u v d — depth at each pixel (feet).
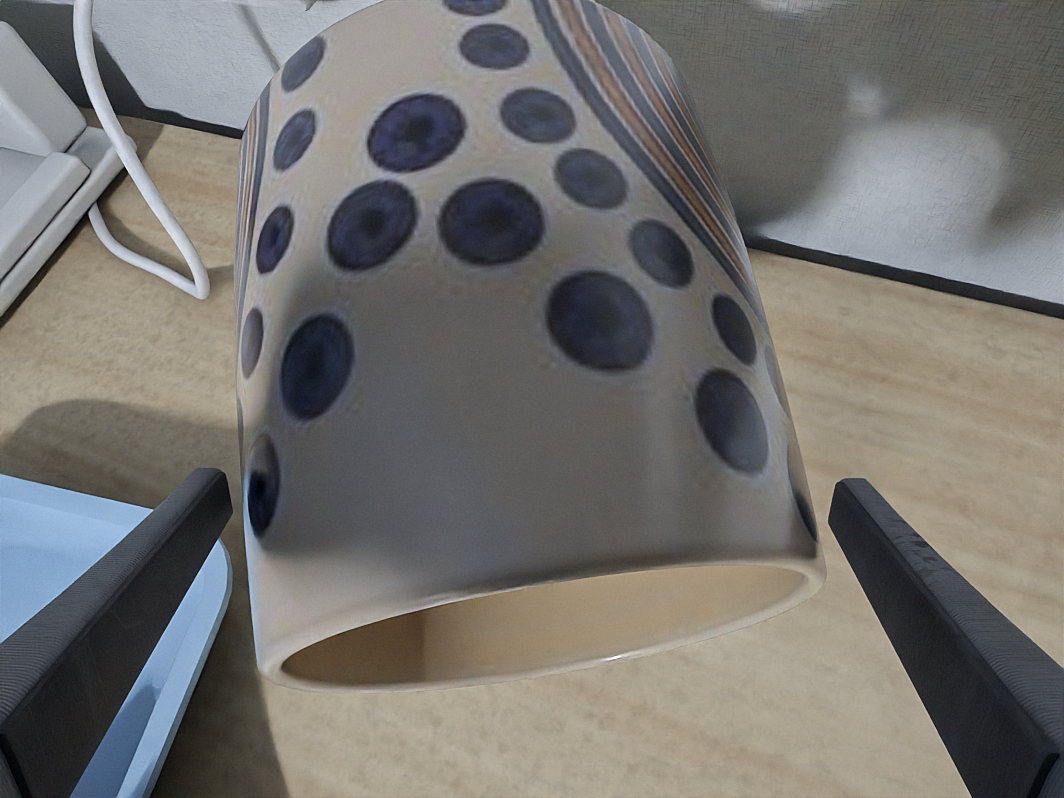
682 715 0.770
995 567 0.802
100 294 1.157
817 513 0.856
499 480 0.270
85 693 0.242
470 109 0.340
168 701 0.749
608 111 0.357
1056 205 0.858
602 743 0.767
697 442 0.290
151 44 1.238
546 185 0.323
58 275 1.189
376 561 0.273
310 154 0.359
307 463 0.304
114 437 1.024
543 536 0.262
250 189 0.399
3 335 1.141
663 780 0.743
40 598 0.909
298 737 0.805
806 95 0.864
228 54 1.188
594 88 0.361
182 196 1.242
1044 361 0.912
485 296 0.299
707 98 0.921
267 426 0.330
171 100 1.356
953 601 0.262
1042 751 0.203
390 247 0.316
